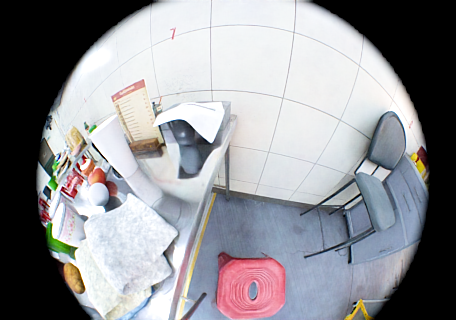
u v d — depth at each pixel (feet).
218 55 0.883
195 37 0.641
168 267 0.416
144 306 0.258
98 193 0.490
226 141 1.110
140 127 0.856
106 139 0.457
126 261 0.275
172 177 0.804
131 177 0.793
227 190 2.958
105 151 0.500
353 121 1.010
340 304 1.097
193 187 0.758
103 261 0.198
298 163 2.033
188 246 0.553
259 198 3.318
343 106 0.936
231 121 1.377
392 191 1.005
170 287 0.377
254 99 1.335
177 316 1.323
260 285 1.065
